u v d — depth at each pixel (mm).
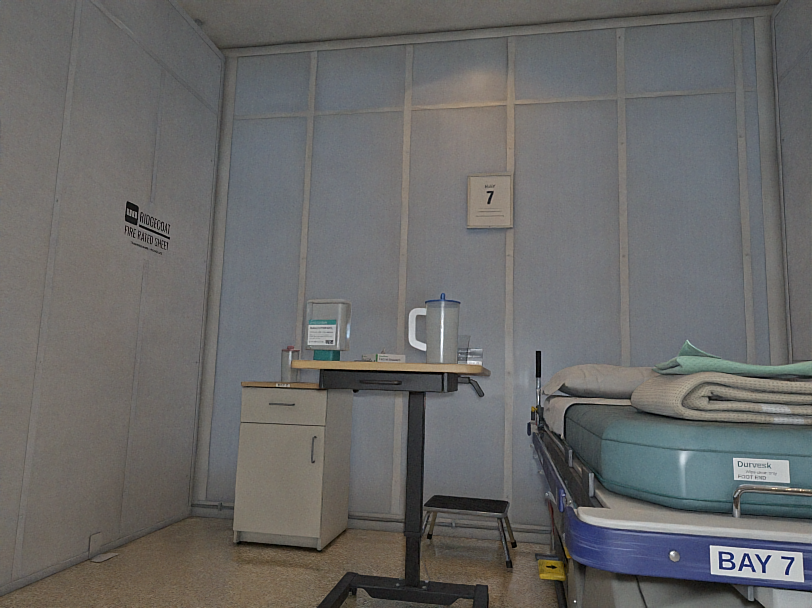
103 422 2526
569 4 3066
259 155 3450
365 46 3414
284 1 3112
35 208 2158
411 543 2014
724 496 861
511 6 3096
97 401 2488
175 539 2760
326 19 3257
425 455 3043
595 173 3078
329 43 3459
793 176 2760
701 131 3009
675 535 777
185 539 2764
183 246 3133
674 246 2958
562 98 3162
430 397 3079
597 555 799
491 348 3055
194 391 3249
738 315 2860
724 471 866
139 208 2759
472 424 3021
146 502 2829
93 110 2453
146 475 2828
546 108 3173
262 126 3471
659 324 2921
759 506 851
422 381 1493
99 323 2497
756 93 2984
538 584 2296
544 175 3126
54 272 2249
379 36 3403
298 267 3310
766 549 755
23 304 2108
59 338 2276
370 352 3169
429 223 3206
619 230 3014
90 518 2453
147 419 2831
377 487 3065
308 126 3414
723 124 2994
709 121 3009
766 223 2890
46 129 2207
